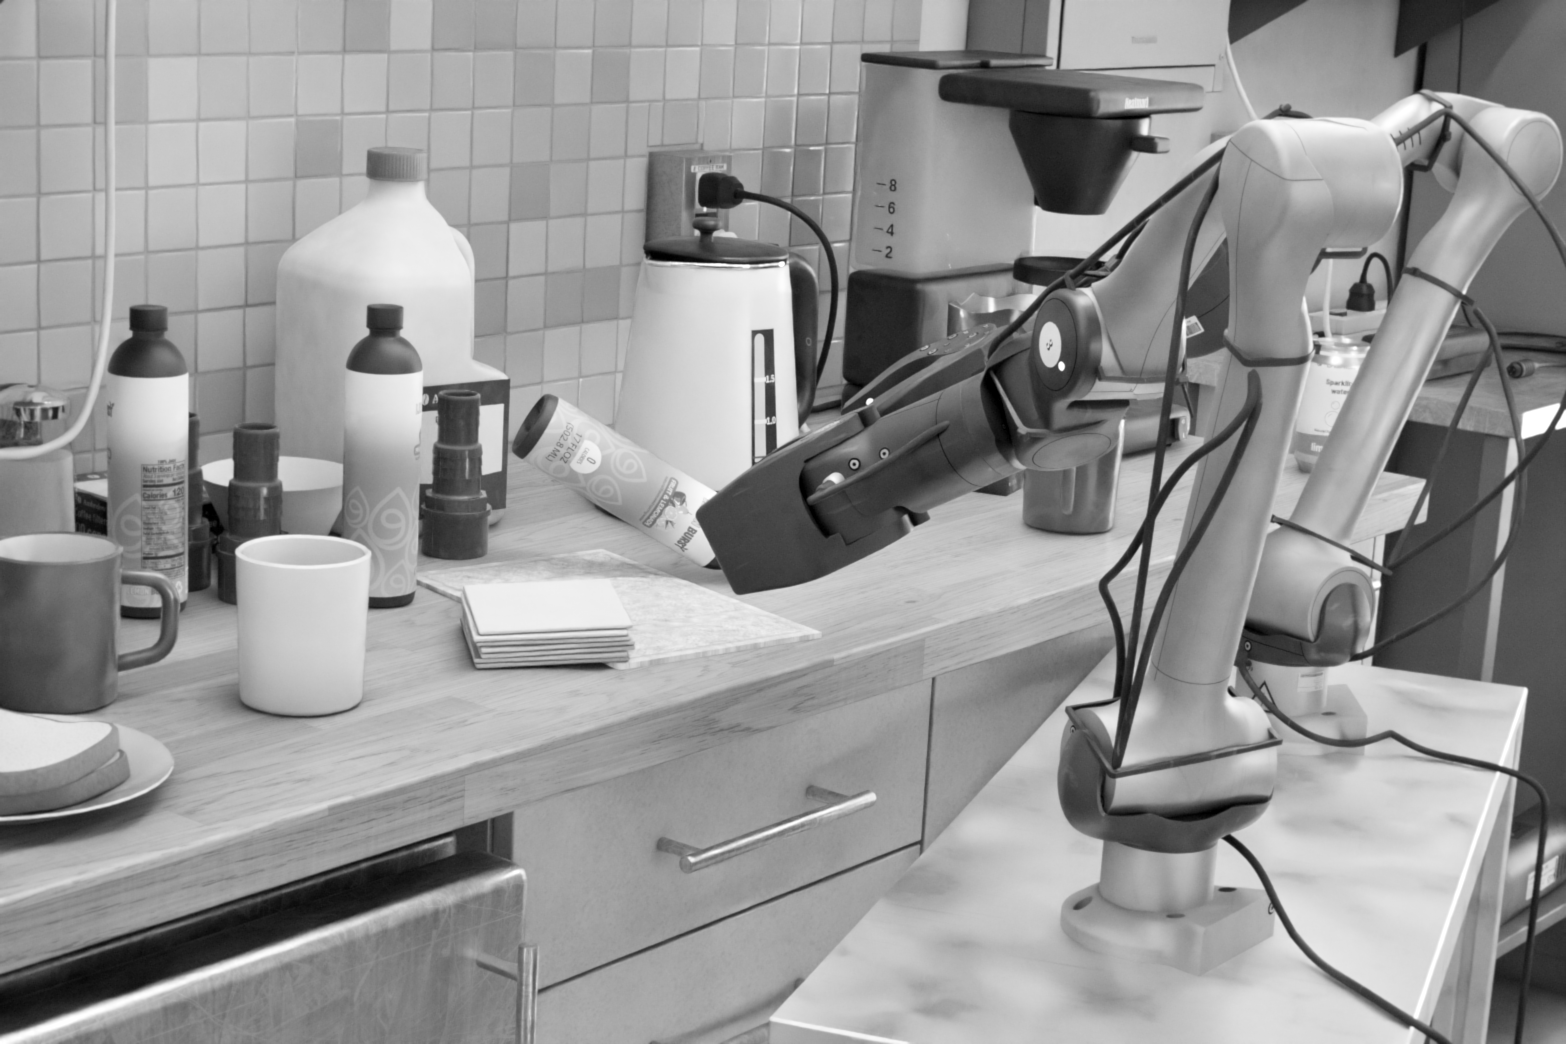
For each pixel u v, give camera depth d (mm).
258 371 2284
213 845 1504
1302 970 1584
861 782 2047
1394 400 1996
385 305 1952
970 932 1613
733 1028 1977
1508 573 3819
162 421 1885
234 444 1951
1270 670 1992
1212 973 1572
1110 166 2592
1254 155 1433
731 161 2641
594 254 2576
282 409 2207
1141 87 2569
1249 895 1618
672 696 1805
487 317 2481
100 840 1490
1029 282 2628
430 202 2401
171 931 1572
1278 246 1434
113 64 2038
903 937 1599
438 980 1657
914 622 2018
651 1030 1903
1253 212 1436
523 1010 1659
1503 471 3141
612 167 2574
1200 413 3518
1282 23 3501
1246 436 1466
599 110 2547
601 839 1824
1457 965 2208
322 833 1567
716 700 1827
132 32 2124
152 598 1909
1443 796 1908
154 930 1563
